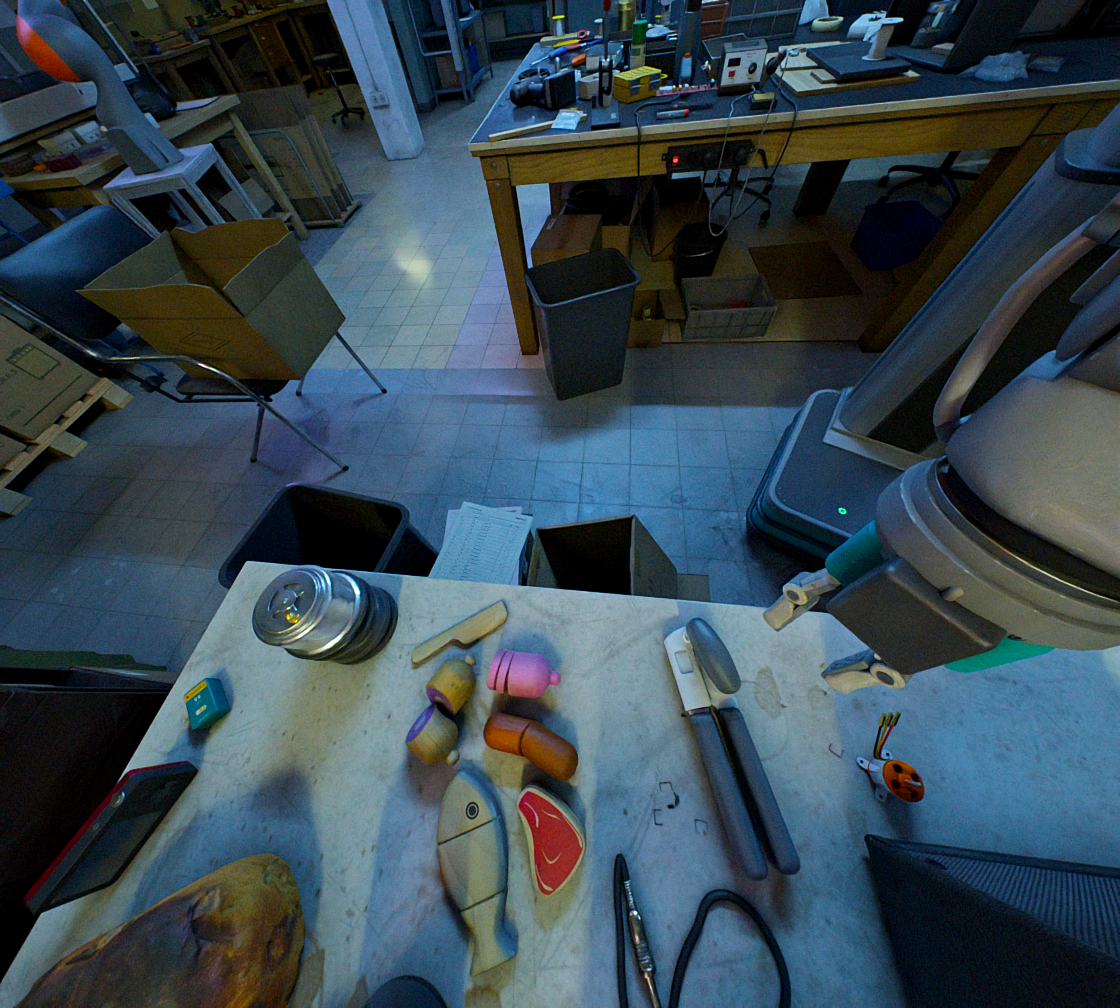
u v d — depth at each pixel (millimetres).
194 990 225
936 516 112
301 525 988
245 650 417
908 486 126
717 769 294
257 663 408
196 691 381
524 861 300
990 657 119
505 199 1285
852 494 1002
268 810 336
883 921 264
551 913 283
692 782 316
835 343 1699
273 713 379
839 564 152
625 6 1575
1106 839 274
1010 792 293
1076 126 983
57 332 1055
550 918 282
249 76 5146
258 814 335
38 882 281
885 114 991
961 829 285
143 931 237
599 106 1169
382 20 3086
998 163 1093
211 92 5023
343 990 273
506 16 5598
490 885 284
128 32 4157
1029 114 980
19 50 3418
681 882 285
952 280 782
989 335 98
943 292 796
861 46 1143
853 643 359
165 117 2078
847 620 136
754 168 2782
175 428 1859
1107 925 183
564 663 376
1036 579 96
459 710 363
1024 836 279
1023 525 93
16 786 320
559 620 399
